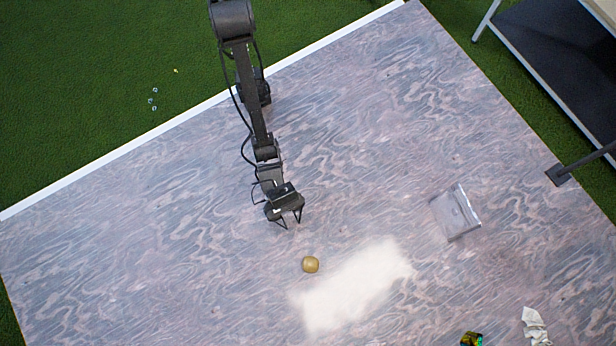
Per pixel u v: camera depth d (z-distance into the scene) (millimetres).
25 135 2145
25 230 1209
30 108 2198
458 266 1173
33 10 2417
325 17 2390
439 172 1268
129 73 2268
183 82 2248
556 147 2117
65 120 2173
